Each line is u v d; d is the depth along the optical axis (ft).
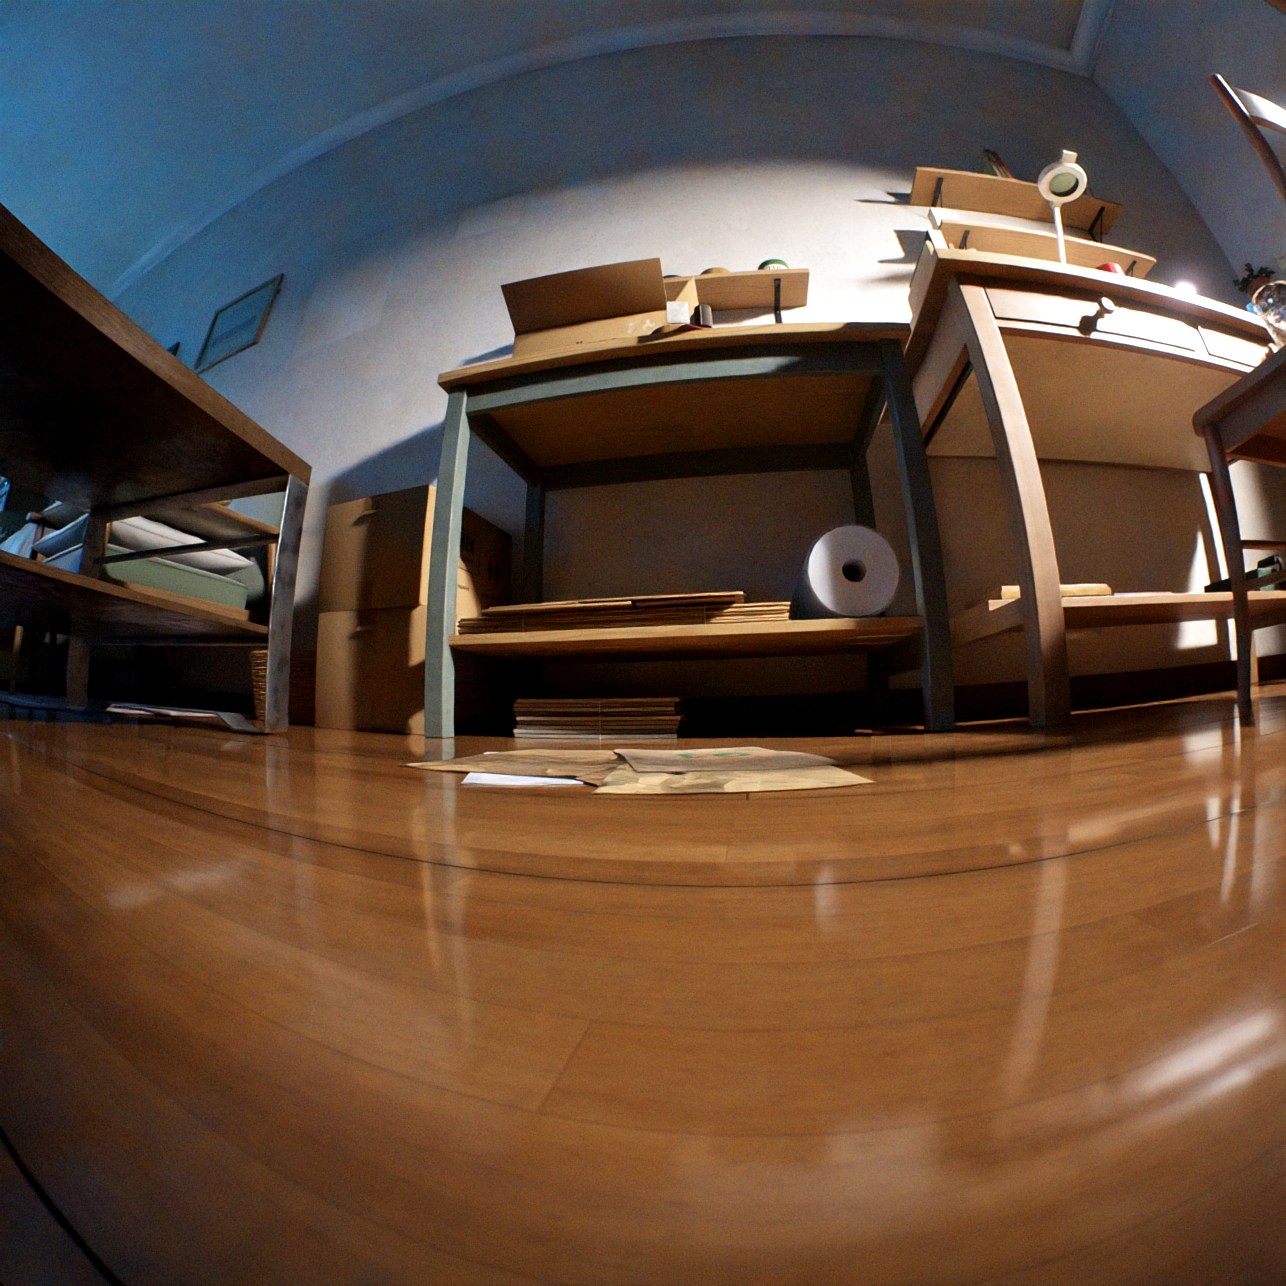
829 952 0.317
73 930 0.192
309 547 5.288
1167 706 2.158
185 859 0.399
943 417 3.373
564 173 5.522
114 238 7.111
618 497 4.668
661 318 3.574
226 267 7.022
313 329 5.919
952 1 4.191
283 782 0.968
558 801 0.977
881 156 4.763
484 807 0.890
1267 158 0.652
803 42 5.388
